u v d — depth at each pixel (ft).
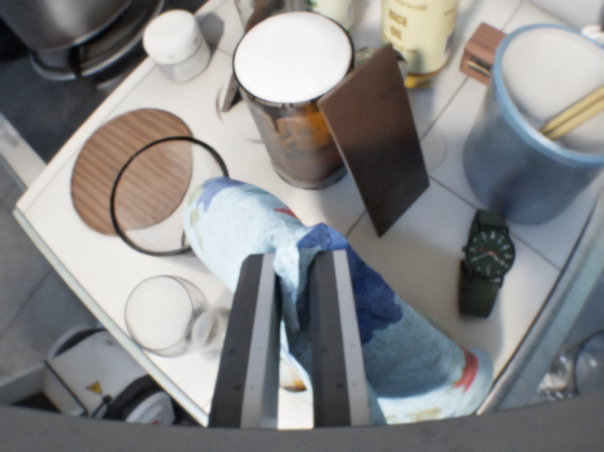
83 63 1.807
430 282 1.243
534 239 1.233
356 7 1.618
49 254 1.452
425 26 1.149
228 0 1.727
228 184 0.733
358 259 0.404
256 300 0.313
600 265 1.161
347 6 1.382
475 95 1.419
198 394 1.230
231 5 1.713
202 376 1.246
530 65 1.103
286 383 1.172
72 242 1.455
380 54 0.936
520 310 1.173
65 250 1.449
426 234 1.290
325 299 0.309
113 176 1.498
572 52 0.997
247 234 0.487
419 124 1.412
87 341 2.061
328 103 0.919
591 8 1.330
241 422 0.217
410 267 1.266
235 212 0.567
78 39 1.693
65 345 2.047
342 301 0.306
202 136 1.513
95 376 1.915
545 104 1.237
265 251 0.413
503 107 0.922
